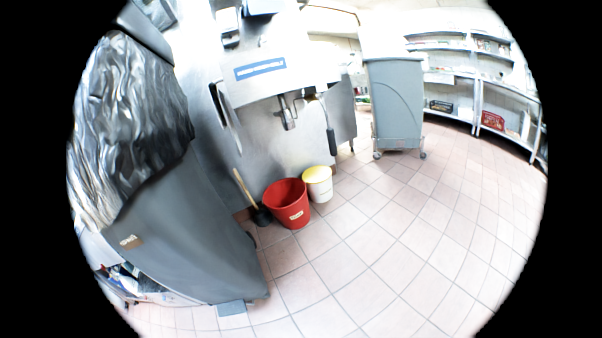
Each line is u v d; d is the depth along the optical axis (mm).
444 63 1136
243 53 303
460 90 1118
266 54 335
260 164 829
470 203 440
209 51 451
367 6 1558
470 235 304
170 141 223
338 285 435
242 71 325
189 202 269
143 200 118
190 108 523
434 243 414
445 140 1109
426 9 665
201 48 419
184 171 300
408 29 1191
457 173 682
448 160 842
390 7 1386
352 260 526
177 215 196
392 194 797
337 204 870
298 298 410
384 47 2010
